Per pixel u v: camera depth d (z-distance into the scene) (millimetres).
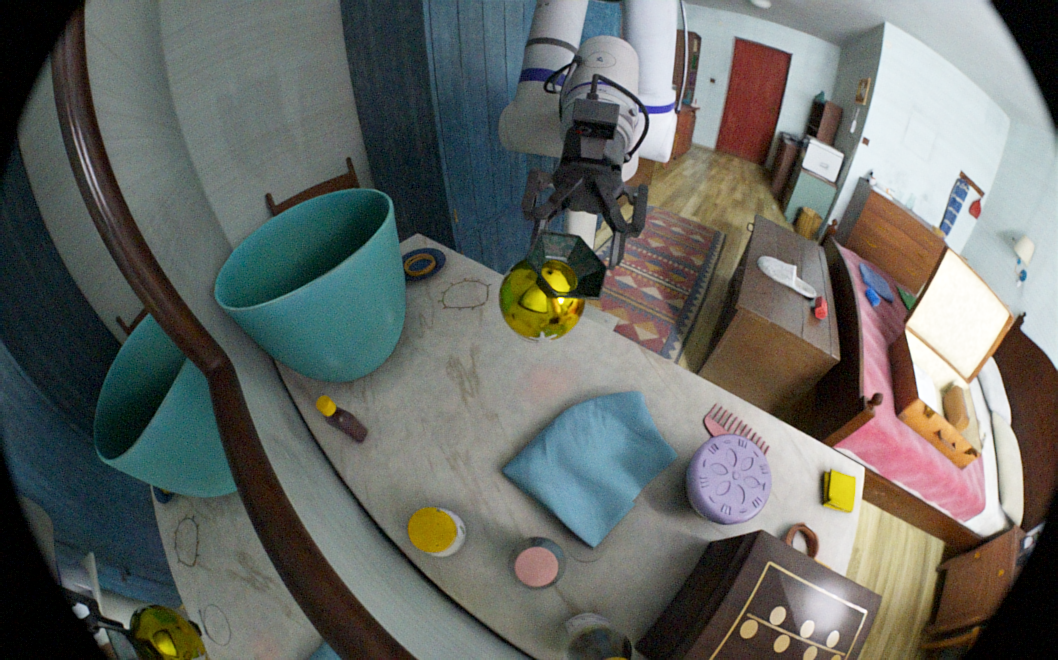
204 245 409
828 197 2079
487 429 417
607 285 1778
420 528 274
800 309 914
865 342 770
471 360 502
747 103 3537
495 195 1192
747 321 952
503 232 1346
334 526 224
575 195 326
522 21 806
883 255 1560
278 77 679
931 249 1137
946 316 497
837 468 316
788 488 316
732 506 264
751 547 196
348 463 366
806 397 1188
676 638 164
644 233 2197
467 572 278
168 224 225
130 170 117
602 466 360
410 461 378
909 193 1313
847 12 877
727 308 1270
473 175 1047
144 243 100
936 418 393
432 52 660
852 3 694
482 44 760
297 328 298
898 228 1347
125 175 105
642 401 402
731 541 240
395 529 309
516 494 352
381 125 980
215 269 428
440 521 282
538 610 246
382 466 369
